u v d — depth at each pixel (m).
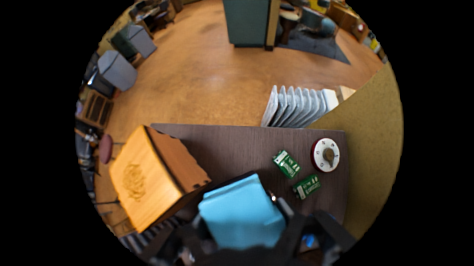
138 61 1.703
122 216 0.779
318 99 0.481
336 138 0.185
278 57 1.337
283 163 0.165
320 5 0.968
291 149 0.188
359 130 0.150
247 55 1.374
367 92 0.122
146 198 0.084
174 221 0.139
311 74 1.224
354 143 0.162
